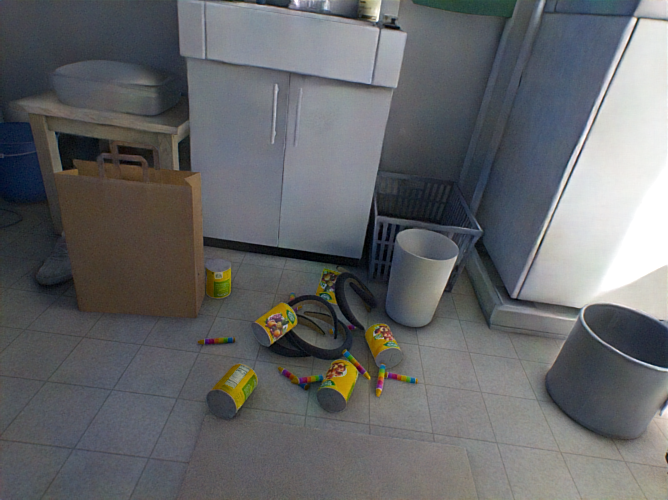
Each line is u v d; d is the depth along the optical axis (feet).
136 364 3.563
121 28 5.314
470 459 3.203
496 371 4.044
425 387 3.754
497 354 4.253
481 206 5.837
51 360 3.491
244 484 2.788
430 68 5.324
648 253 4.185
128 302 4.006
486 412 3.606
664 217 3.995
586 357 3.485
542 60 4.616
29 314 3.902
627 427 3.489
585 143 3.710
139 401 3.263
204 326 4.053
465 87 5.409
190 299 4.027
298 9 4.818
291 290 4.720
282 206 4.748
